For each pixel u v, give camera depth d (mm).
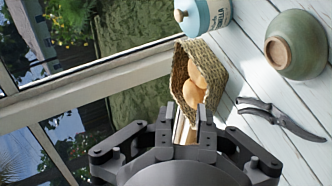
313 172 533
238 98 666
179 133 1609
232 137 215
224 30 649
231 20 610
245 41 591
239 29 595
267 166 182
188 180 129
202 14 560
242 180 170
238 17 583
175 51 777
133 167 179
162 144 193
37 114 861
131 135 212
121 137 209
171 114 247
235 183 142
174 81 899
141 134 226
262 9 509
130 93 6131
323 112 458
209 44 735
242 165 207
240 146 207
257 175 185
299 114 515
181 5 613
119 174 175
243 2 551
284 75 460
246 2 543
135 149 230
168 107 259
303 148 535
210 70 690
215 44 707
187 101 851
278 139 602
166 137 201
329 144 468
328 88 432
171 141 197
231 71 683
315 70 418
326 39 399
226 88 734
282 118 550
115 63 899
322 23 400
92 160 188
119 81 925
